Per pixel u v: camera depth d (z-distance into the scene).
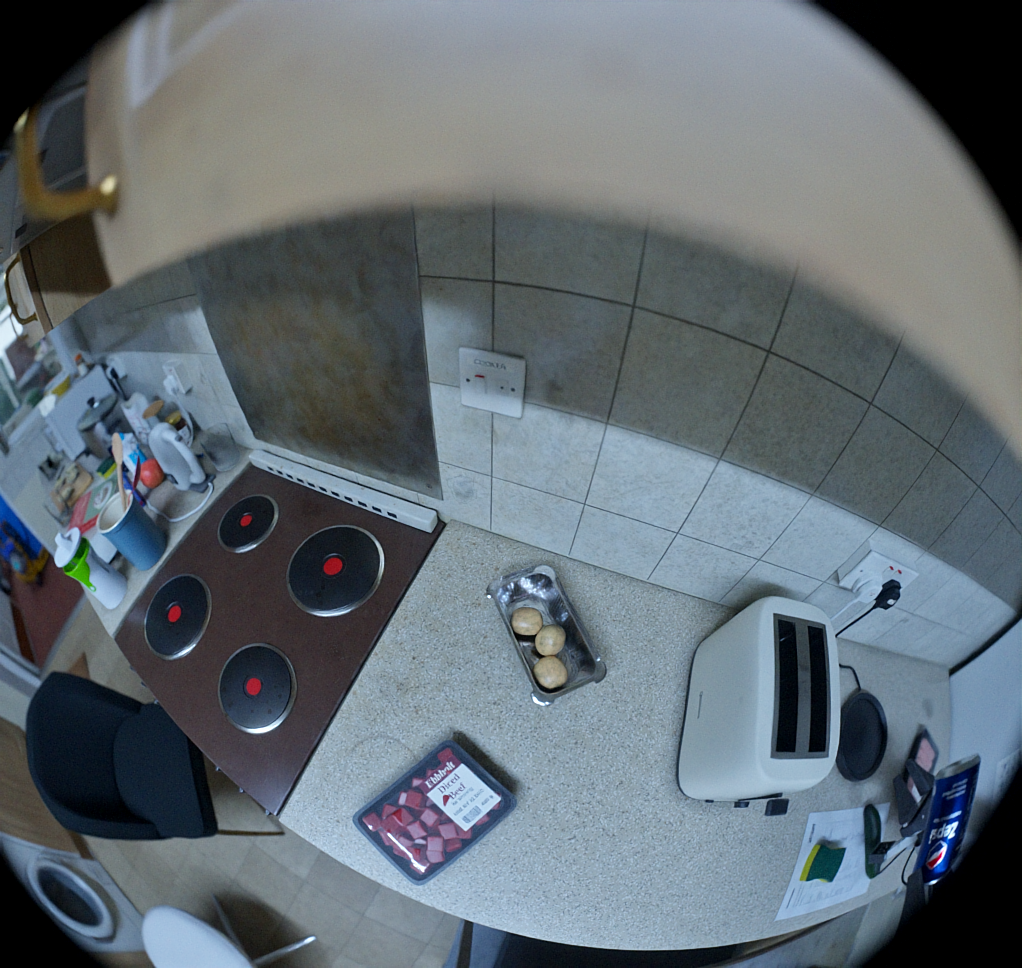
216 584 0.606
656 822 0.346
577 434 0.461
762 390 0.309
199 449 0.877
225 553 0.655
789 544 0.419
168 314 0.602
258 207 0.057
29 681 0.832
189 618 0.544
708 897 0.239
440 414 0.530
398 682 0.504
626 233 0.267
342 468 0.745
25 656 0.893
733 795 0.274
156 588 0.587
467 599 0.597
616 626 0.557
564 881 0.303
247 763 0.398
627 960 0.413
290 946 0.488
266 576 0.624
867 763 0.285
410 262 0.366
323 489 0.744
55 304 0.243
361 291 0.417
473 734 0.454
